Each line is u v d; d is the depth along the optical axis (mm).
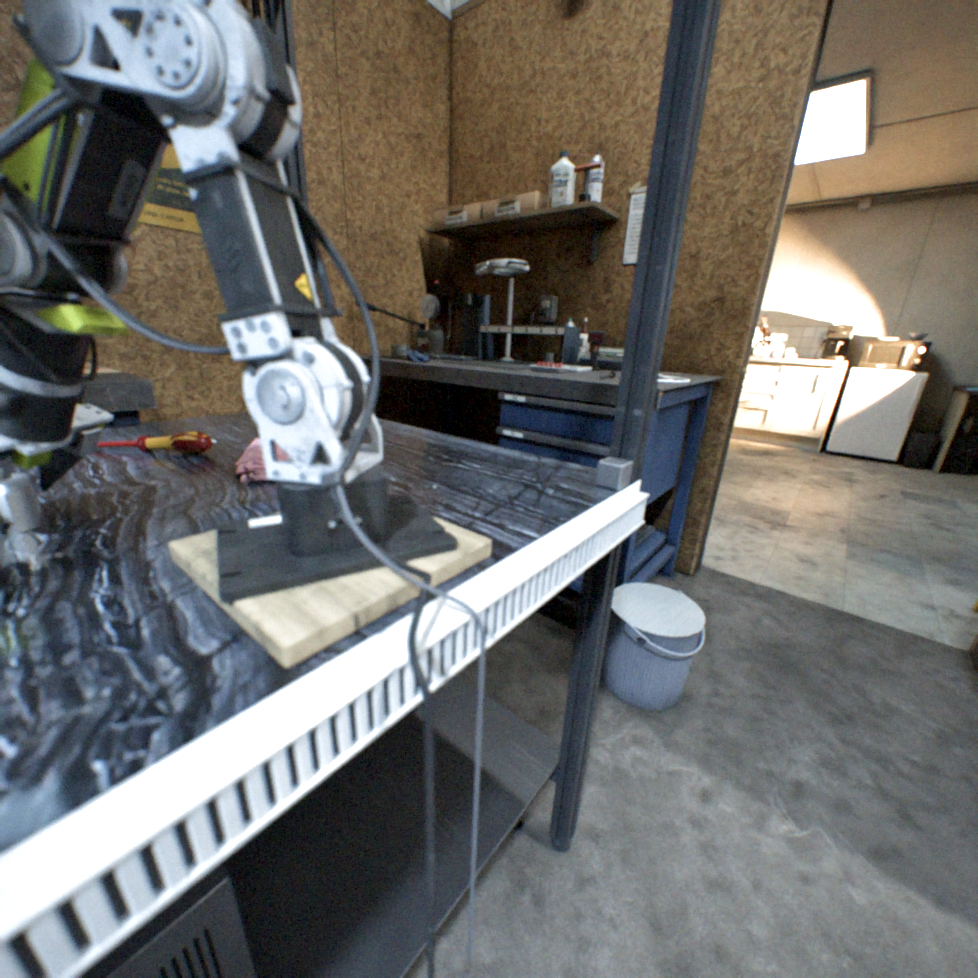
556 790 872
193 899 453
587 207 1685
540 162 1989
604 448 1333
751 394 4782
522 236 2135
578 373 1588
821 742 1194
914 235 4112
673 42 472
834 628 1684
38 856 169
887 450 4166
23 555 377
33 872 165
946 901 858
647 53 1633
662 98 491
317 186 1813
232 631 294
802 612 1778
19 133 252
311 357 302
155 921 435
